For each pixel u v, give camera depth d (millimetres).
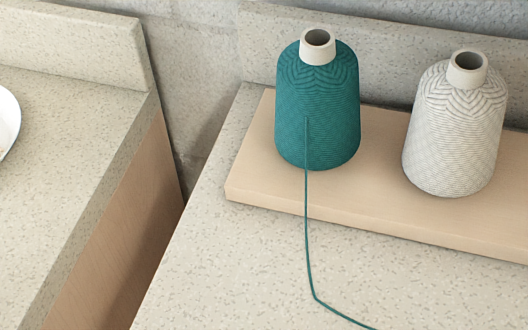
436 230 539
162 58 744
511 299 525
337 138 542
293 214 581
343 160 563
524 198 553
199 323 526
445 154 511
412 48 589
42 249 622
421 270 543
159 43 729
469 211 548
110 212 699
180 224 581
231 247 565
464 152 506
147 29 719
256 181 577
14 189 664
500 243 530
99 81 740
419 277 540
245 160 591
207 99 771
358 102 541
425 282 537
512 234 534
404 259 550
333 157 555
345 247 559
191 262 558
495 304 523
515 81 585
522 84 585
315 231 570
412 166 542
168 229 863
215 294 540
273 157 591
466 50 489
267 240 567
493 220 542
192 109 791
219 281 547
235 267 553
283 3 644
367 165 581
